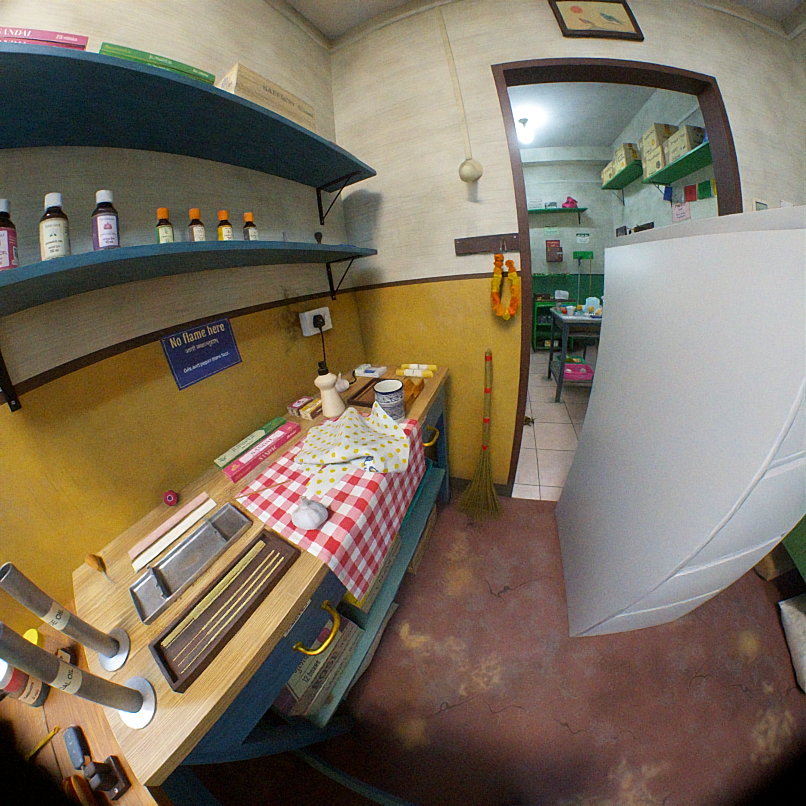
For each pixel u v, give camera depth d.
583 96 1.208
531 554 0.797
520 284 0.786
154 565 0.173
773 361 0.105
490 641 0.483
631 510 0.391
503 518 1.019
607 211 2.463
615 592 0.324
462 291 0.876
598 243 2.687
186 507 0.315
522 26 0.363
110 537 0.179
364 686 0.349
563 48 0.363
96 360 0.225
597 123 1.560
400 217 0.857
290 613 0.184
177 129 0.229
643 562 0.281
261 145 0.408
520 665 0.371
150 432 0.323
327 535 0.301
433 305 0.939
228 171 0.438
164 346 0.363
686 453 0.260
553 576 0.669
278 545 0.275
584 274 2.927
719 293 0.197
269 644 0.139
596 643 0.349
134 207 0.252
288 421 0.613
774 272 0.092
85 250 0.180
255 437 0.540
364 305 1.061
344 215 0.937
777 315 0.096
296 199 0.685
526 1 0.285
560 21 0.288
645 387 0.421
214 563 0.224
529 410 1.921
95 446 0.206
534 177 2.699
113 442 0.243
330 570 0.282
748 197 0.273
